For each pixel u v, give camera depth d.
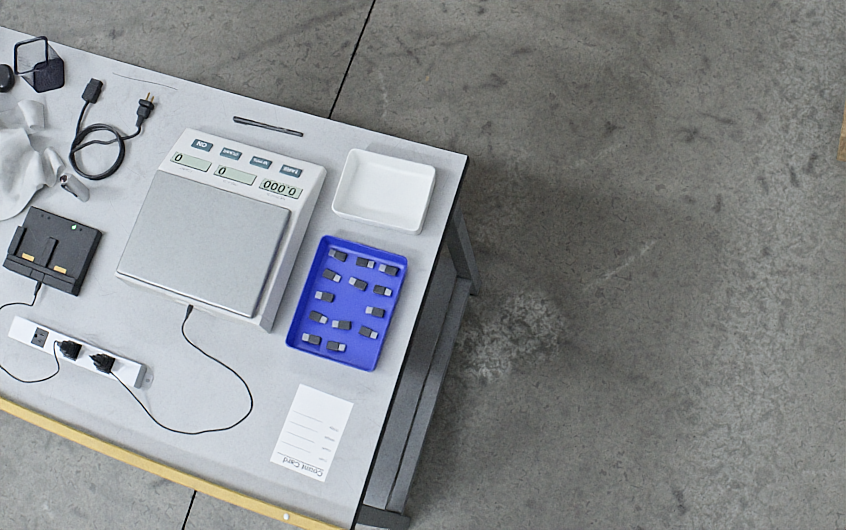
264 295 1.778
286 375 1.790
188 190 1.849
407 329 1.835
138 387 1.764
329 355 1.806
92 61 2.099
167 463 1.705
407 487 2.339
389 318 1.806
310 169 1.936
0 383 1.763
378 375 1.793
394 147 2.008
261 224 1.819
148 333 1.822
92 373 1.781
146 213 1.826
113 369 1.756
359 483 1.698
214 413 1.753
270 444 1.728
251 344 1.817
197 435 1.732
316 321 1.830
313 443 1.731
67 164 1.985
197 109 2.046
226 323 1.835
